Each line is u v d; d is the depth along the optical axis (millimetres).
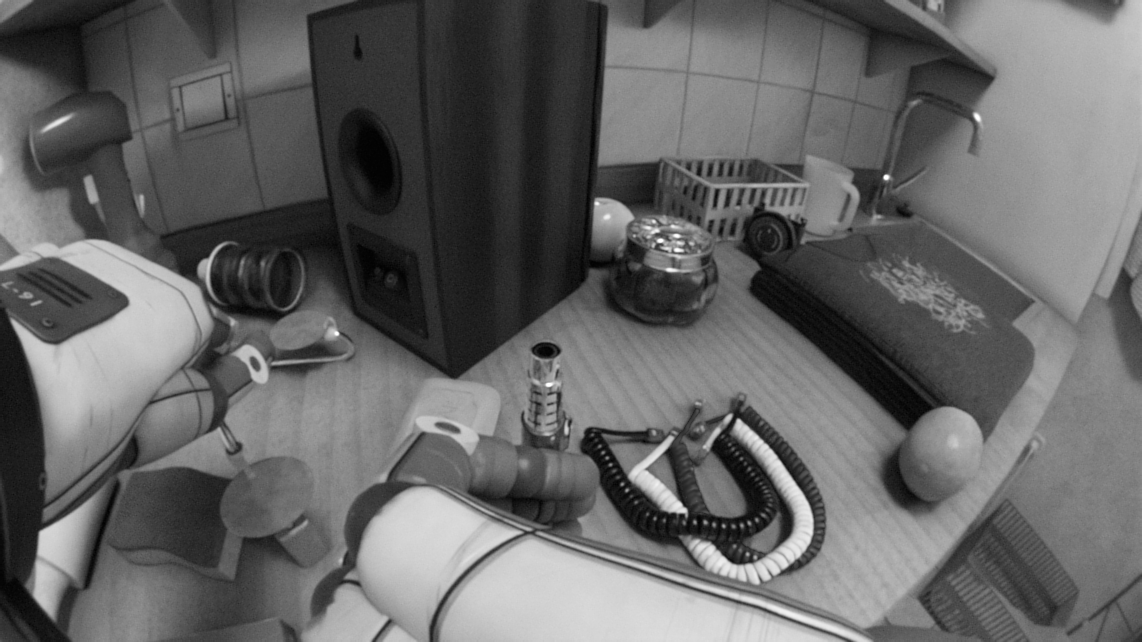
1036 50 396
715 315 448
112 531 179
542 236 387
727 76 617
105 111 248
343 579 54
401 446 75
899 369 317
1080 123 359
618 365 383
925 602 833
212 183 457
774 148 729
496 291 363
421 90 235
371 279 380
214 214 479
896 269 443
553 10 281
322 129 320
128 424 69
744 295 482
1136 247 387
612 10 509
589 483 101
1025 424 297
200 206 465
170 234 462
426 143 253
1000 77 509
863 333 351
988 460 271
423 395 311
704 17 548
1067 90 362
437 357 364
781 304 445
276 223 511
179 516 204
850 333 365
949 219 741
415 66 230
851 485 274
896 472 278
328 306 441
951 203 727
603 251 493
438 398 309
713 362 388
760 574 209
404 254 319
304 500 201
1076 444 639
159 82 357
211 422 115
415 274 322
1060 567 562
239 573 207
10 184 195
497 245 342
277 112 446
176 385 93
